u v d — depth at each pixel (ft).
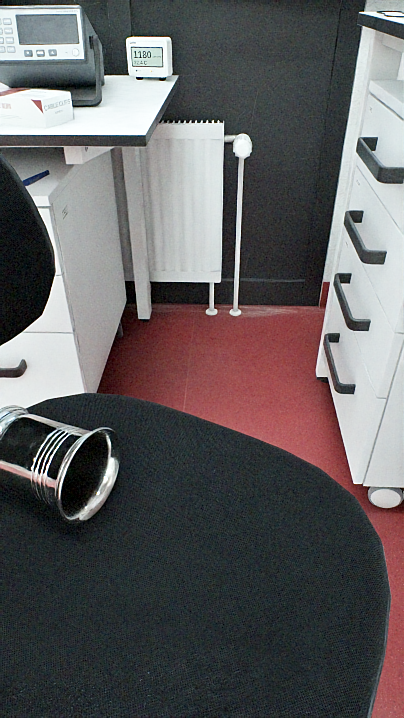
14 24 2.968
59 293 3.392
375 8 4.227
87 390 3.997
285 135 4.928
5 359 3.761
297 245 5.609
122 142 2.725
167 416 1.789
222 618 1.216
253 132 4.927
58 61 3.048
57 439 1.357
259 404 4.618
